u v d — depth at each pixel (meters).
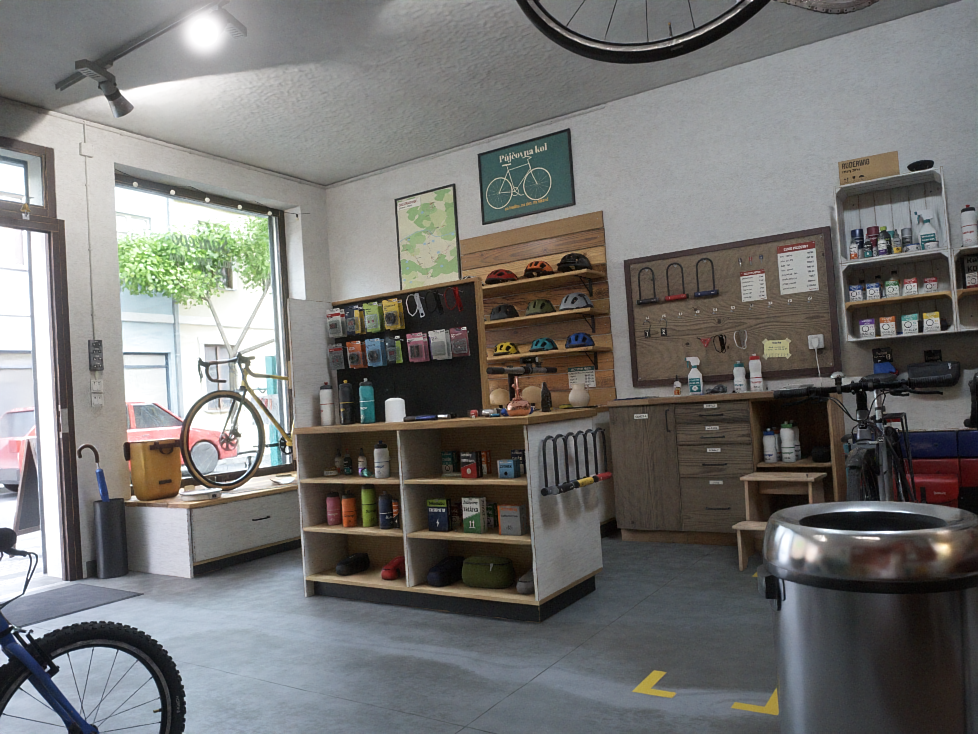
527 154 5.591
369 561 3.935
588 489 3.570
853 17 4.196
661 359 5.029
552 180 5.478
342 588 3.788
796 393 2.793
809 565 1.311
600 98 5.153
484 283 5.829
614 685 2.433
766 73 4.651
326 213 6.753
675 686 2.390
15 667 1.634
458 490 3.715
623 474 4.692
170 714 1.872
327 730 2.235
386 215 6.367
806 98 4.525
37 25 3.707
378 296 3.971
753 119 4.699
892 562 1.232
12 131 4.524
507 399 5.393
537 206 5.550
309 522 3.911
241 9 3.706
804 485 3.906
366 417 3.747
